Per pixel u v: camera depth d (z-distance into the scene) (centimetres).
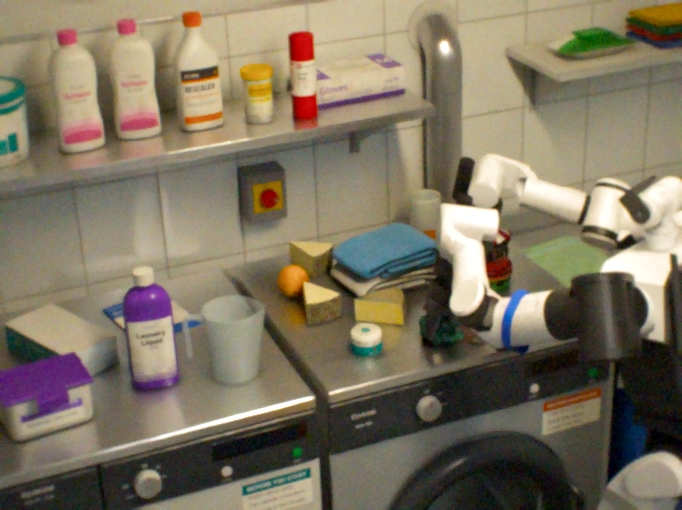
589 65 292.7
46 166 250.1
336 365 252.0
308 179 302.4
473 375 254.9
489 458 260.3
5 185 243.7
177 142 260.3
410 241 281.5
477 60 308.0
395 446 255.0
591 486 282.9
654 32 302.7
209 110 265.3
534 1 307.7
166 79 277.8
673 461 224.7
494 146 320.2
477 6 301.9
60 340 252.3
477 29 304.5
